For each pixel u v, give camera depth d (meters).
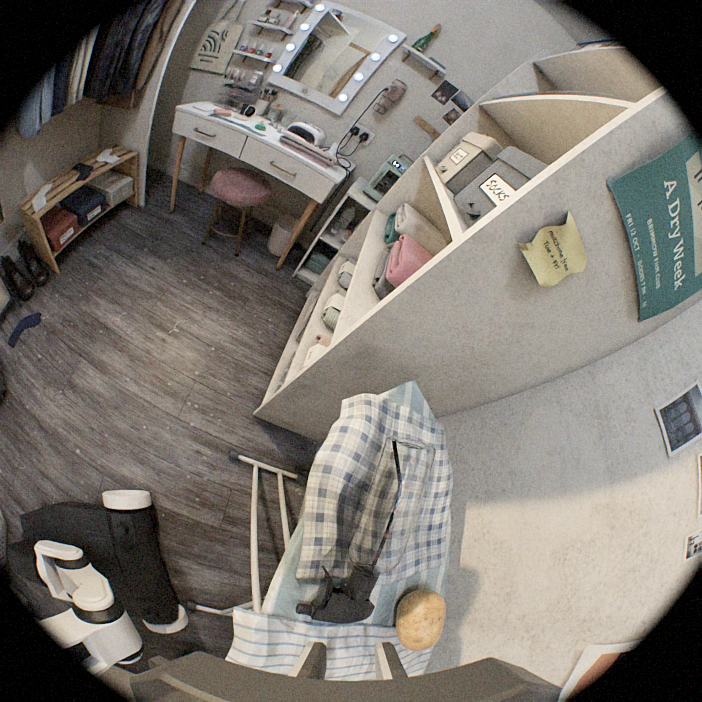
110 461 0.586
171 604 0.362
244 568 0.696
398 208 0.865
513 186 0.237
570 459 0.277
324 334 0.924
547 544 0.224
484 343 0.349
